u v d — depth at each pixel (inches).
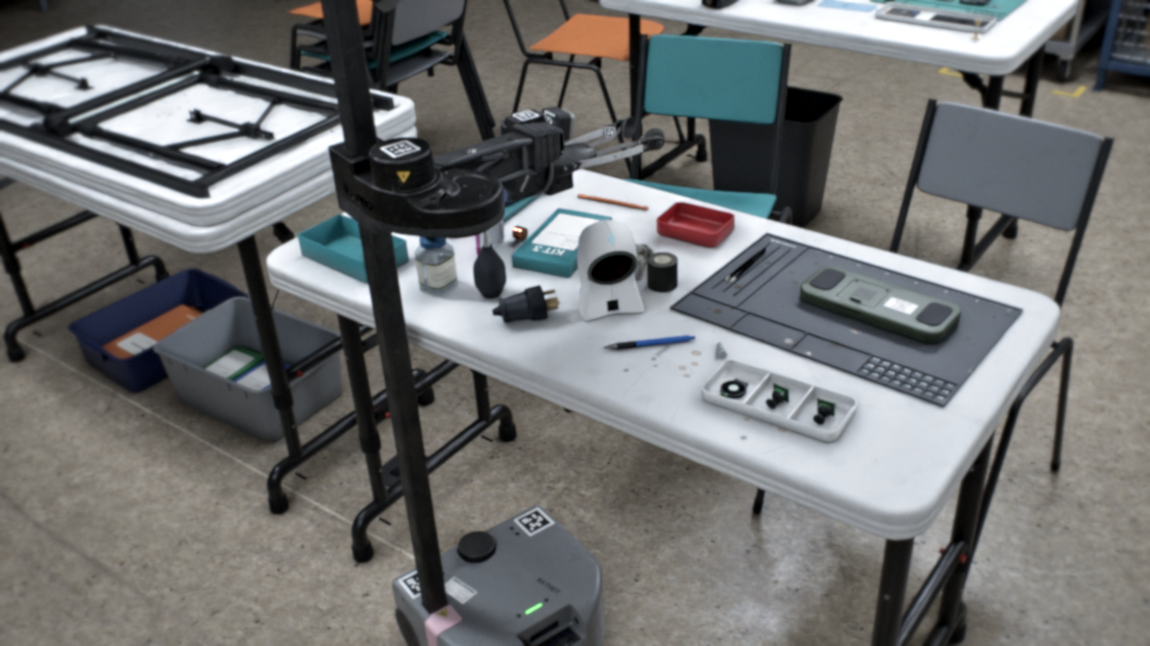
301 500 99.37
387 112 95.89
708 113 108.34
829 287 68.31
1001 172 88.63
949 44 107.27
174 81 104.65
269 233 143.82
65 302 123.23
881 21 114.06
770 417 58.47
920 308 65.98
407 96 183.30
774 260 73.31
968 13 113.06
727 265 73.03
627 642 83.94
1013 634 82.88
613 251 65.42
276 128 93.56
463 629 77.55
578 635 79.11
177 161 87.47
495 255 69.62
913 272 71.37
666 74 108.59
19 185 160.28
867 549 91.00
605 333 66.99
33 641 86.77
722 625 84.91
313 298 74.67
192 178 86.10
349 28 56.50
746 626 84.72
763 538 92.62
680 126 160.90
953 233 135.36
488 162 62.86
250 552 94.05
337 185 61.78
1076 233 84.99
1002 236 134.17
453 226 57.78
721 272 72.30
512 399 110.76
